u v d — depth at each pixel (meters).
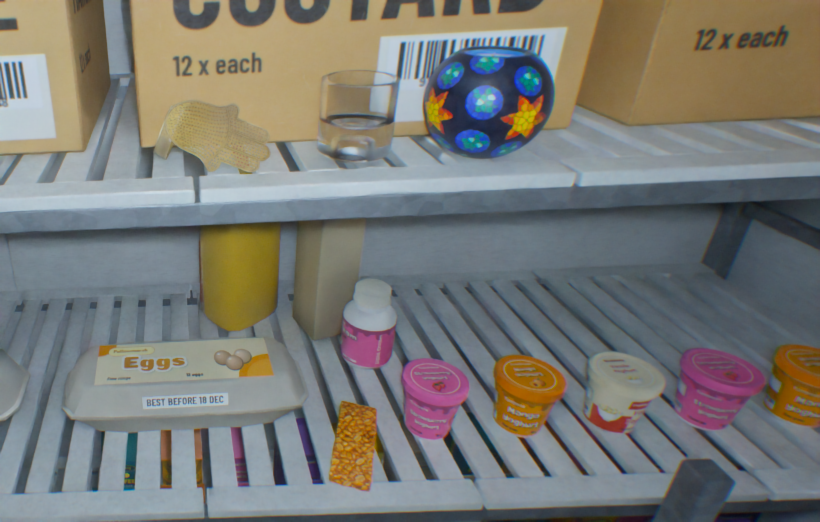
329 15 0.489
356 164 0.482
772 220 0.883
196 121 0.487
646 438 0.669
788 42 0.498
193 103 0.522
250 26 0.493
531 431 0.669
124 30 0.844
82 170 0.502
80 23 0.543
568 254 1.007
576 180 0.451
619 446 0.661
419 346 0.834
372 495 0.619
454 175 0.450
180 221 0.464
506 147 0.449
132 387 0.682
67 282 1.034
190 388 0.681
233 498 0.624
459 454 1.019
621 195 0.454
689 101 0.520
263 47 0.500
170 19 0.490
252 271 0.841
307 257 0.828
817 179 0.447
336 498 0.618
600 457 0.649
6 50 0.502
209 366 0.706
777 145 0.474
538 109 0.431
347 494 0.622
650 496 0.603
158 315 0.934
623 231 0.987
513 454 0.658
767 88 0.515
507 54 0.467
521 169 0.454
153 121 0.529
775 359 0.675
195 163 0.934
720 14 0.488
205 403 0.686
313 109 0.524
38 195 0.456
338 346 1.096
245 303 0.859
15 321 1.072
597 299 0.914
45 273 1.026
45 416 0.747
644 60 0.508
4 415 0.700
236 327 0.873
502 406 0.675
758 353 0.786
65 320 1.071
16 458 0.688
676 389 0.735
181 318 0.924
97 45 0.659
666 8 0.486
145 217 0.463
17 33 0.495
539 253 1.006
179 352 0.733
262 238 0.830
